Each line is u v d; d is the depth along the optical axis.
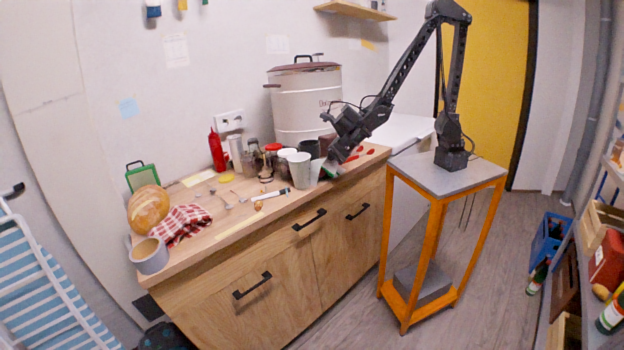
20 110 0.352
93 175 0.601
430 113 2.024
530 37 1.521
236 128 1.086
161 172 0.858
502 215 1.817
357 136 0.709
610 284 0.471
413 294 0.841
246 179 0.873
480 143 2.122
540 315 0.844
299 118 0.938
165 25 0.697
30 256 0.401
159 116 0.797
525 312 0.963
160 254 0.443
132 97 0.691
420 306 1.010
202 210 0.614
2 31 0.243
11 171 0.376
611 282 0.468
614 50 1.032
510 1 1.463
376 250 1.349
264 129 1.209
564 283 0.798
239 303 0.666
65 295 0.465
